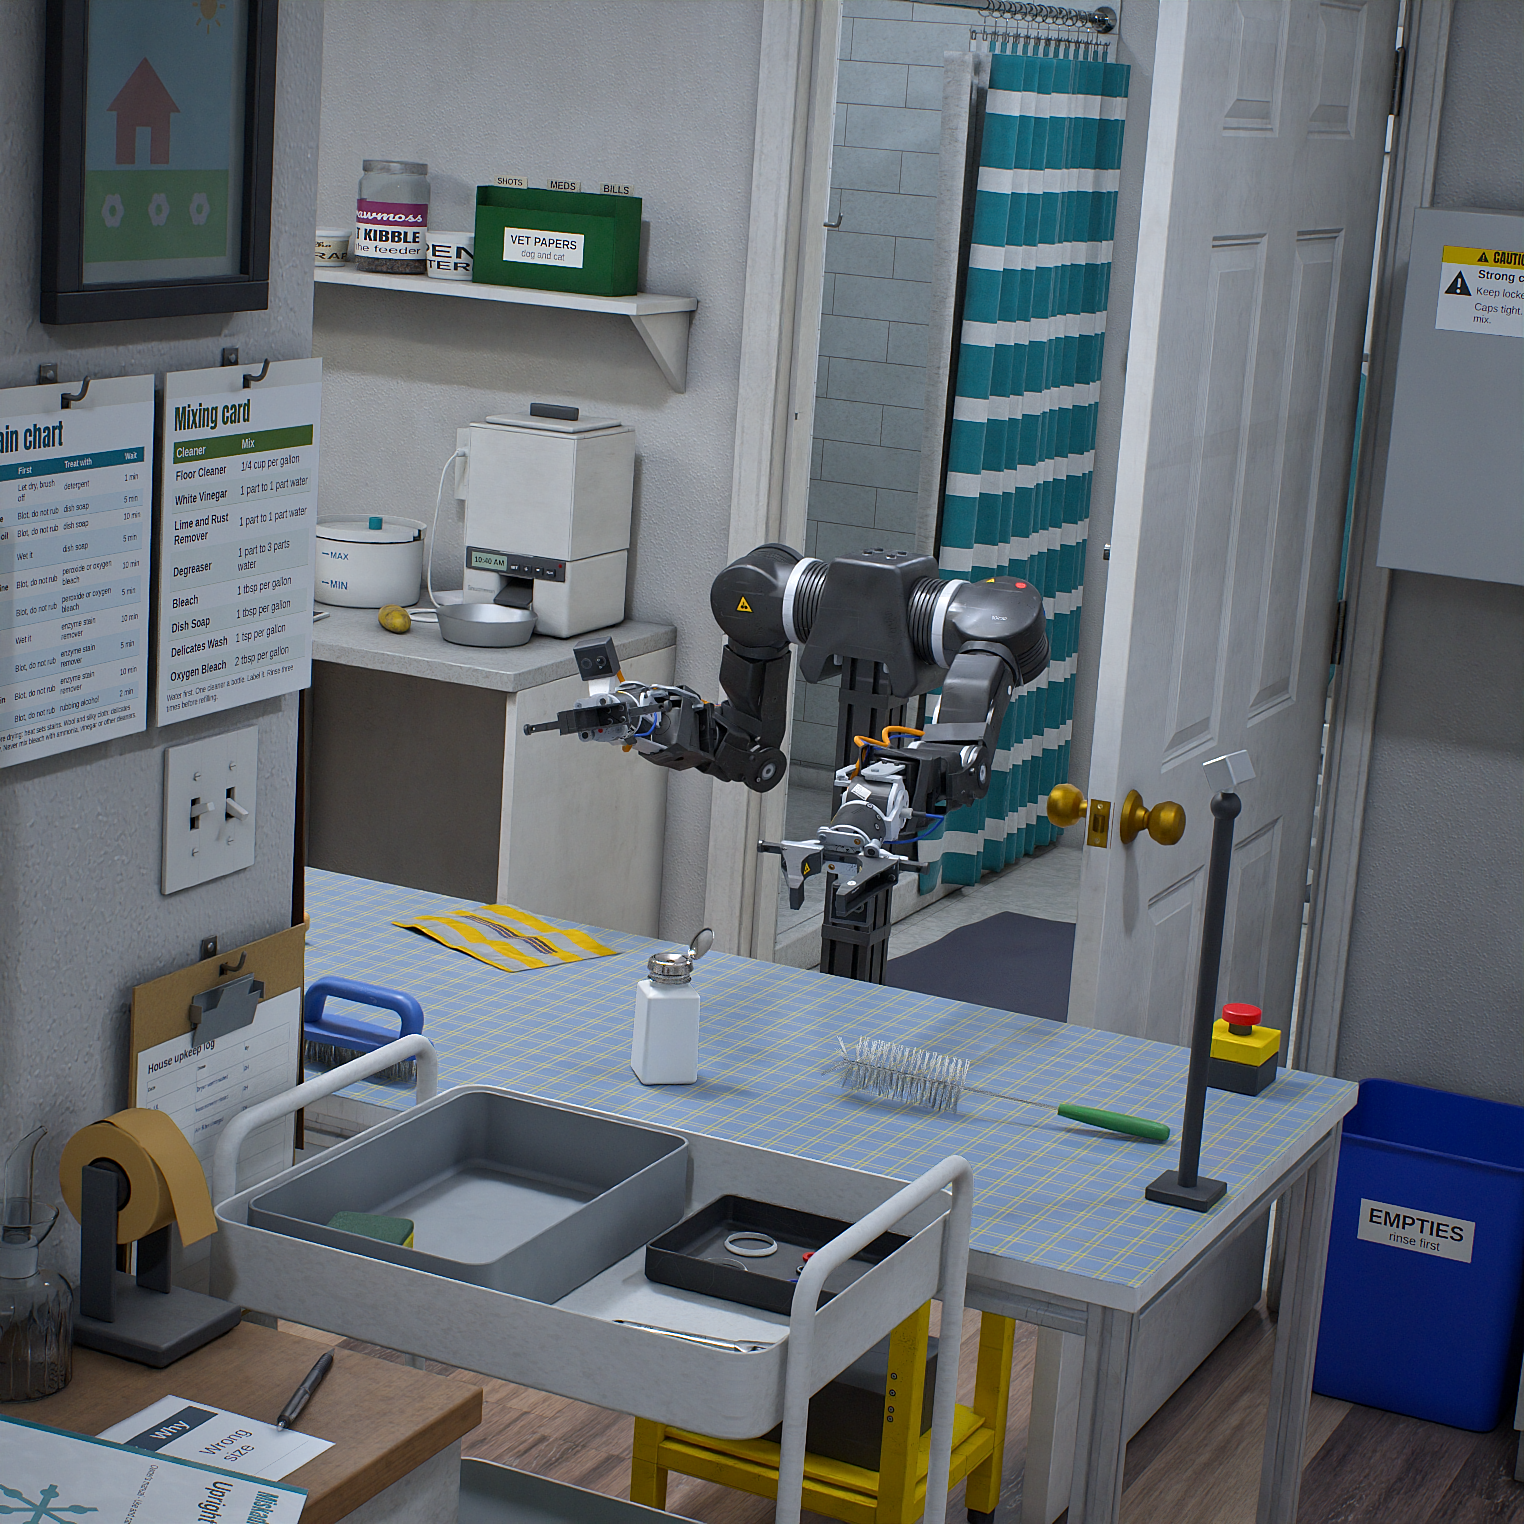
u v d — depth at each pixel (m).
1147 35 7.070
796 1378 2.240
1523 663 4.407
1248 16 3.723
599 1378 2.264
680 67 4.819
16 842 2.211
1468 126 4.312
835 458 7.579
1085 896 3.756
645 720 3.641
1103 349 7.243
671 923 5.086
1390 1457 4.241
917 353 7.439
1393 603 4.474
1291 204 3.992
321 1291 2.362
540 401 5.027
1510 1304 4.282
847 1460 3.768
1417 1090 4.547
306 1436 2.147
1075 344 6.968
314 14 2.380
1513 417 4.100
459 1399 2.223
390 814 5.289
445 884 5.265
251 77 2.286
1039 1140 3.008
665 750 3.677
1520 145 4.286
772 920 5.131
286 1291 2.376
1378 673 4.485
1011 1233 2.761
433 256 4.899
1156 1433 4.269
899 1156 2.937
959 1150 2.965
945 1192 2.562
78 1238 2.352
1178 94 3.539
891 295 7.443
